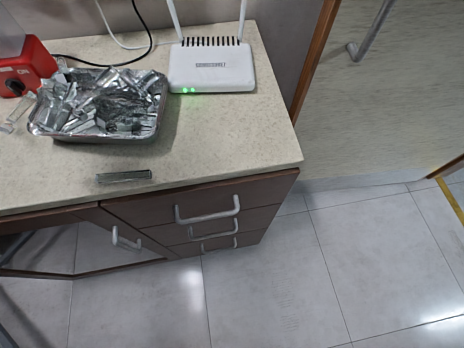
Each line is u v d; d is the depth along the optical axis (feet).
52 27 1.665
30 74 1.366
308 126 2.382
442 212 4.138
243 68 1.490
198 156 1.327
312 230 3.969
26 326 3.326
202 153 1.336
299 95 2.005
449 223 4.055
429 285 3.631
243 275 3.654
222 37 1.613
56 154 1.318
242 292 3.552
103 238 2.523
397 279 3.661
